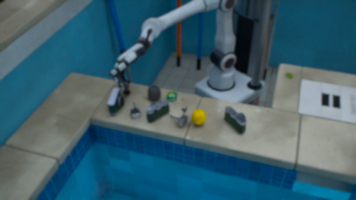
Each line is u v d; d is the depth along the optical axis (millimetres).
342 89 1691
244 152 1418
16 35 1452
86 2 1912
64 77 1846
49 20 1643
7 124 1505
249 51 2074
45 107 1667
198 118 1486
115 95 1601
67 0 1746
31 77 1598
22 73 1536
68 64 1858
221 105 1631
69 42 1830
